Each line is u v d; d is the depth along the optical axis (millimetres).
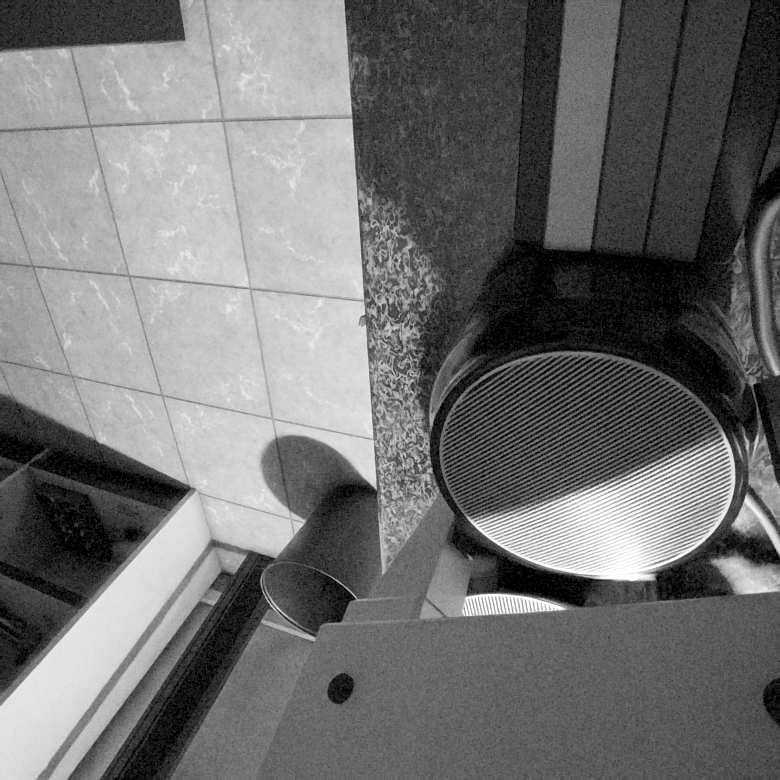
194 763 1288
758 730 65
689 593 220
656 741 71
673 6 113
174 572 1542
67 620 1324
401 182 183
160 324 1322
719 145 122
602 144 131
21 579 1329
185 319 1282
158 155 1091
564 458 131
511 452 137
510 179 169
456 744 89
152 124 1062
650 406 118
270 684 1457
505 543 154
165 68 993
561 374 123
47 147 1189
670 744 70
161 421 1504
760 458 181
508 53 153
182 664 1364
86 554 1789
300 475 1395
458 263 189
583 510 136
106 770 1163
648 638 82
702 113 120
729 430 114
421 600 143
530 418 130
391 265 199
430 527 169
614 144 130
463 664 100
